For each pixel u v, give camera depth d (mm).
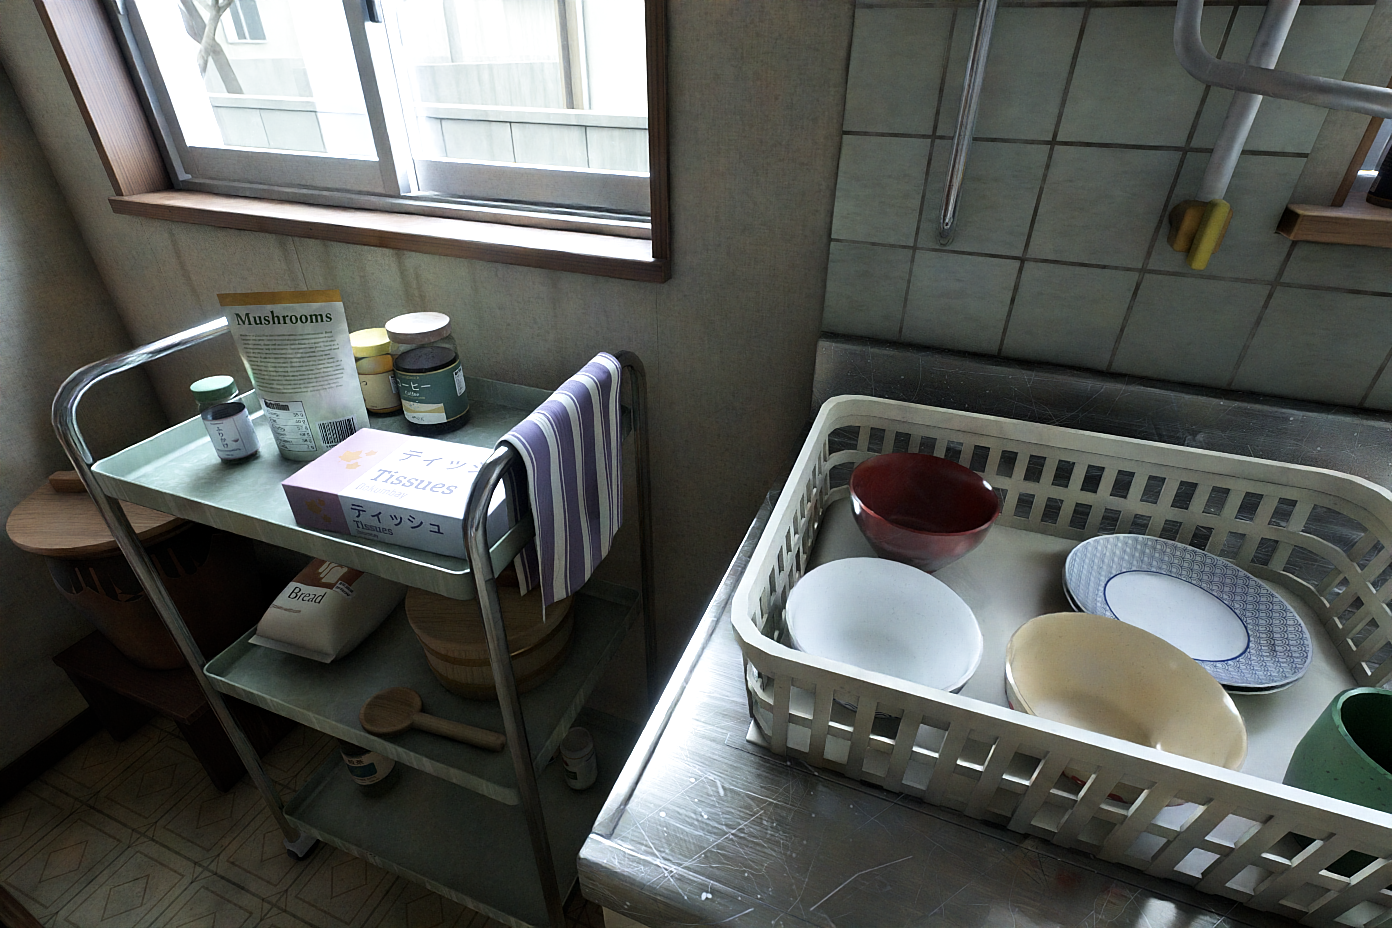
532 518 648
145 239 1078
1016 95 571
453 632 806
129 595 1042
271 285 1024
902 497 575
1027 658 415
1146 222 581
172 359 1212
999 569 539
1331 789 322
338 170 975
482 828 1039
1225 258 574
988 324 670
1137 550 529
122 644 1111
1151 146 555
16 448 1105
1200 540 579
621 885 337
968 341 685
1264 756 398
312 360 725
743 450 858
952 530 551
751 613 393
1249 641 456
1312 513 615
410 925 1024
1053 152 581
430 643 817
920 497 573
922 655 441
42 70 977
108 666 1168
